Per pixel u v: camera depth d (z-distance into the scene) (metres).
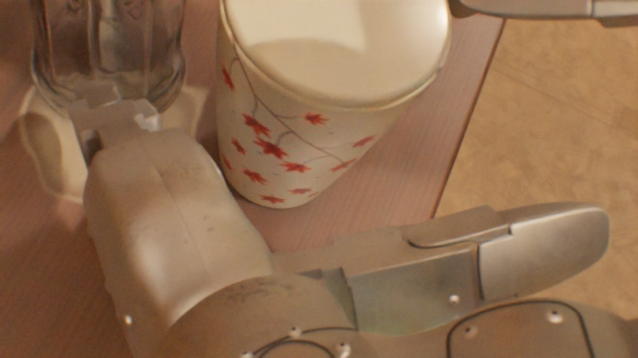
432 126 0.446
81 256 0.372
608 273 1.365
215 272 0.197
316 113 0.284
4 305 0.355
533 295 1.315
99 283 0.369
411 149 0.437
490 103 1.457
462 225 0.225
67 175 0.386
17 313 0.355
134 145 0.238
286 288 0.183
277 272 0.203
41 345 0.352
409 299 0.217
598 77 1.542
